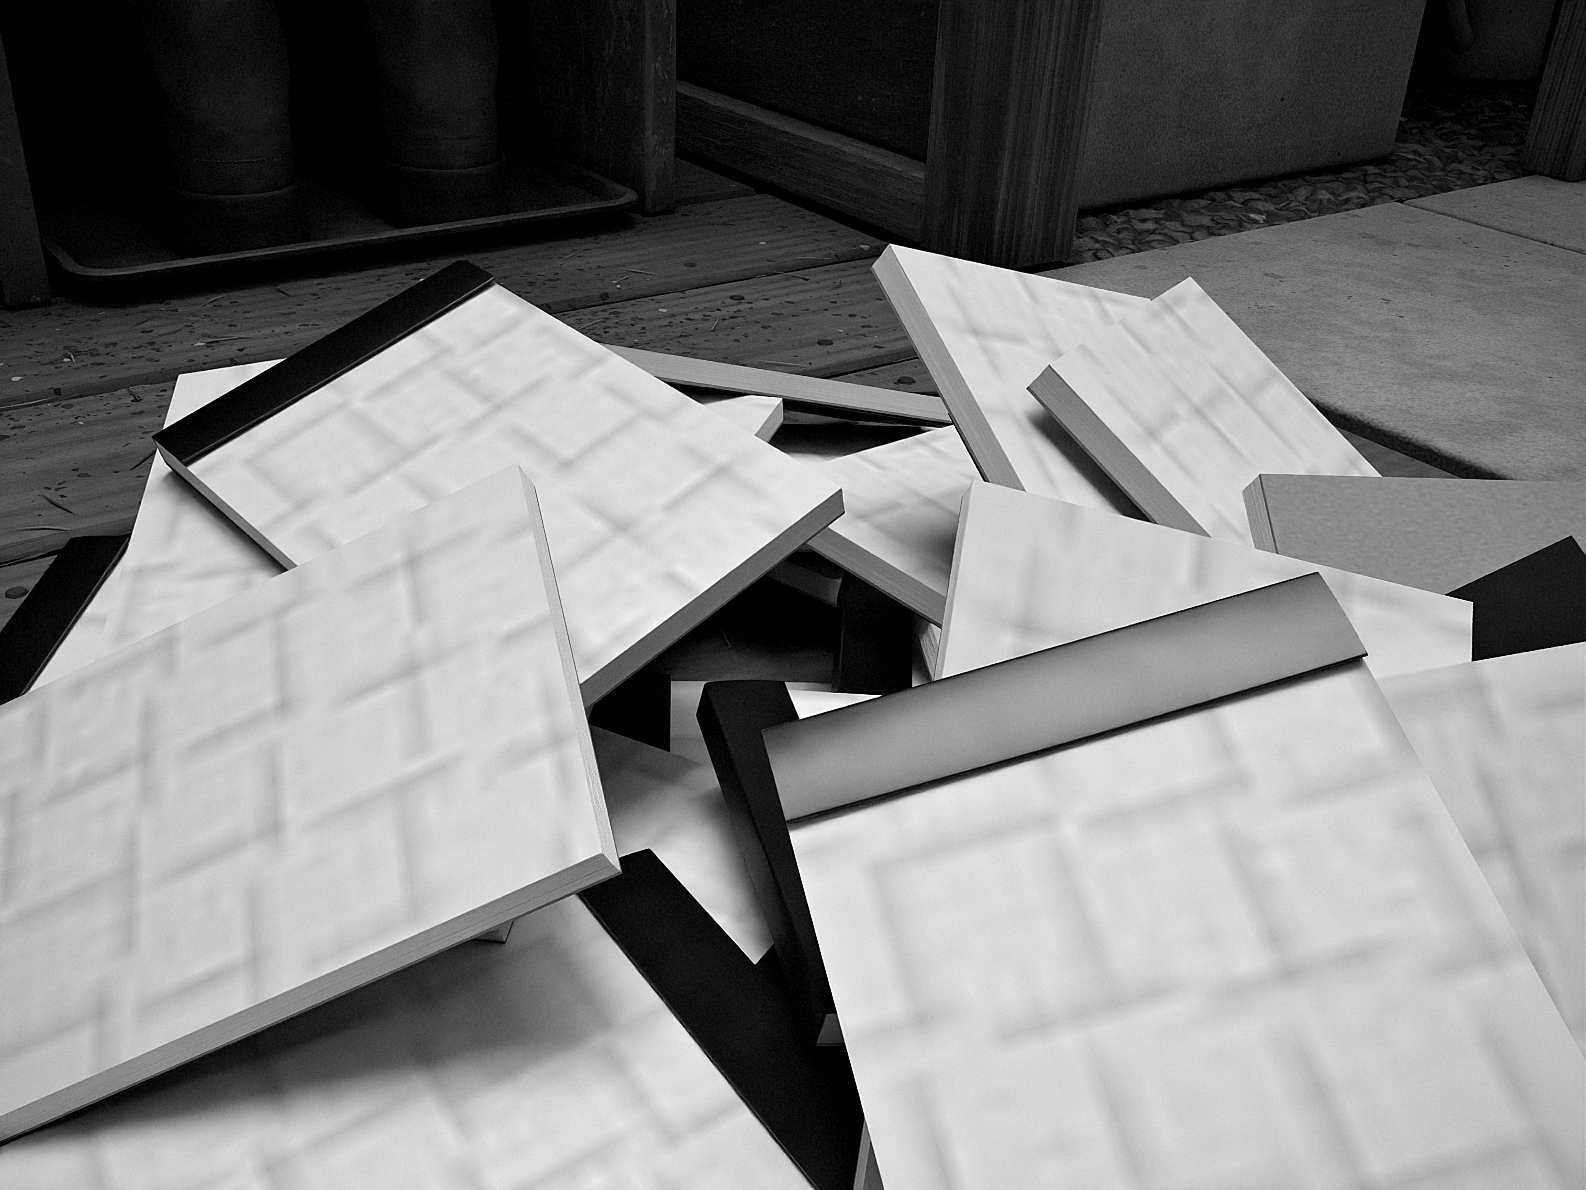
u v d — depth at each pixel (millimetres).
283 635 353
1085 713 281
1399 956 251
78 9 1030
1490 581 350
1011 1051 251
